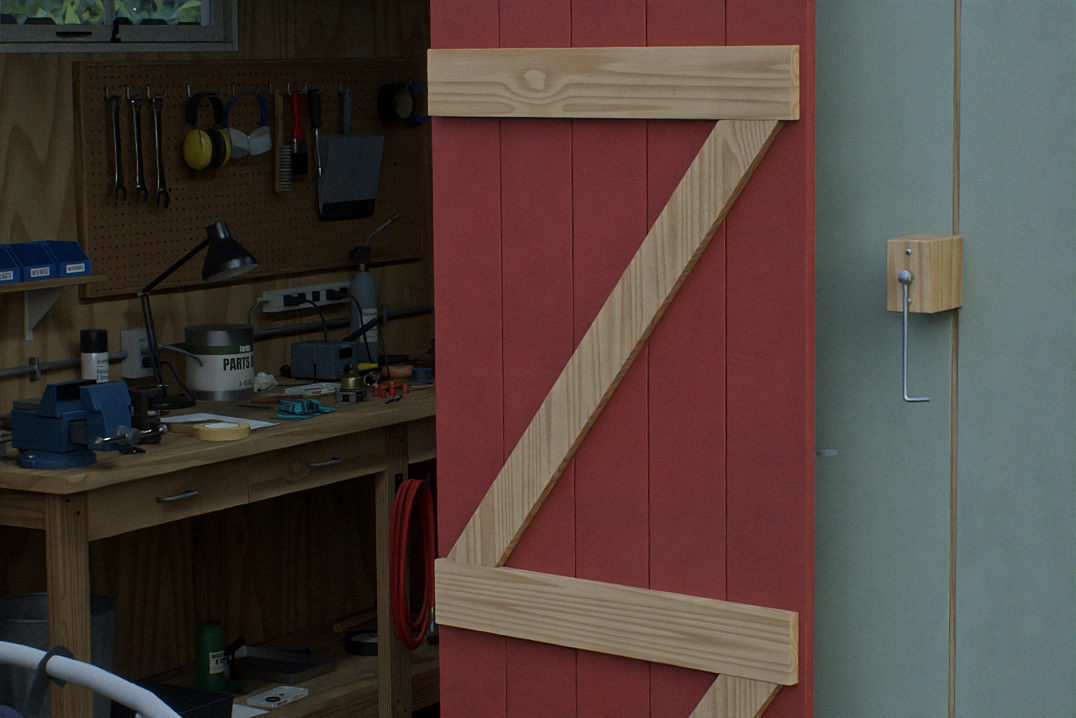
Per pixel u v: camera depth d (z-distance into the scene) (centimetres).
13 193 606.2
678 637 337.5
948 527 332.1
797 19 319.1
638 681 344.9
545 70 342.8
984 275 326.1
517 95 346.2
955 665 333.6
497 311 354.5
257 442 581.4
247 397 648.1
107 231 630.8
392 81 727.7
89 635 545.0
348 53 713.7
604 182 340.7
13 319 608.4
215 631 625.0
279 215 687.6
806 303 322.3
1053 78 318.7
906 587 336.0
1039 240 321.8
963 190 326.4
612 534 345.3
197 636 626.1
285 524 700.8
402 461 638.5
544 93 343.2
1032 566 326.7
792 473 325.9
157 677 642.6
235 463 583.2
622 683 346.6
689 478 336.3
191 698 607.4
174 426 590.5
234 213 671.6
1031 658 328.0
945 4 325.1
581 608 347.5
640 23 334.5
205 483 574.7
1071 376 321.4
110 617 571.8
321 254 704.1
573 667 351.8
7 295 606.3
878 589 338.2
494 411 356.6
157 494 561.1
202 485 573.8
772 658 328.2
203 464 565.8
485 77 349.5
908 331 332.3
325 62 700.9
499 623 357.1
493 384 356.2
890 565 336.9
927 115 327.9
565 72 340.7
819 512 341.5
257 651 666.1
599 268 342.5
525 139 348.5
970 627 331.9
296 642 685.0
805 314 322.5
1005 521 327.9
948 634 333.7
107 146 629.2
